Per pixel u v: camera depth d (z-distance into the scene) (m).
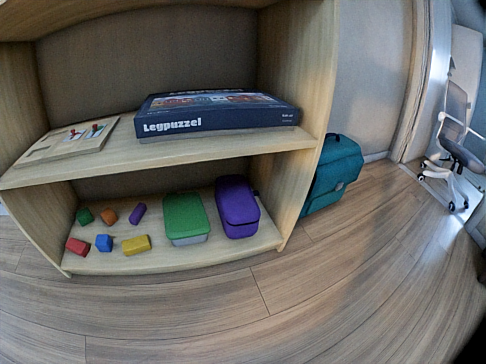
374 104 0.820
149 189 0.721
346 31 0.550
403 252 0.451
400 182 0.865
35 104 0.372
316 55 0.298
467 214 0.417
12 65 0.229
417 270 0.352
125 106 0.532
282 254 0.577
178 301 0.438
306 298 0.421
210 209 0.669
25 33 0.207
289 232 0.522
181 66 0.514
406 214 0.624
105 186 0.660
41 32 0.261
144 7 0.375
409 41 0.606
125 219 0.609
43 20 0.203
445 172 0.666
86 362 0.201
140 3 0.334
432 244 0.411
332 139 0.656
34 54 0.315
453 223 0.435
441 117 0.625
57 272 0.429
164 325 0.366
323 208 0.752
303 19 0.292
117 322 0.345
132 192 0.708
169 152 0.305
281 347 0.300
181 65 0.512
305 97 0.370
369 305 0.332
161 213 0.646
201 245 0.537
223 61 0.535
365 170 1.005
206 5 0.419
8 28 0.132
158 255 0.497
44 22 0.215
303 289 0.450
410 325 0.191
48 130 0.459
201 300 0.445
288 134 0.372
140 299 0.427
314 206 0.653
